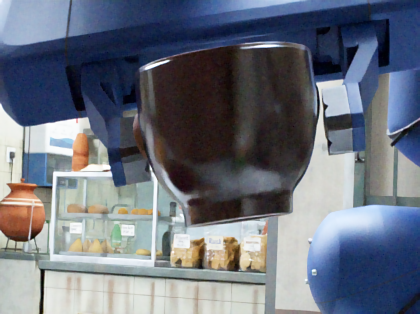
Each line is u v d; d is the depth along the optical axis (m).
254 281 4.089
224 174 0.370
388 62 0.451
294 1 0.435
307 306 3.715
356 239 1.034
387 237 1.033
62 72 0.442
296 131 0.376
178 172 0.376
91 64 0.440
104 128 0.428
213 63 0.365
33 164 7.046
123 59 0.444
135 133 0.403
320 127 3.708
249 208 0.377
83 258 4.518
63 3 0.454
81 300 4.514
